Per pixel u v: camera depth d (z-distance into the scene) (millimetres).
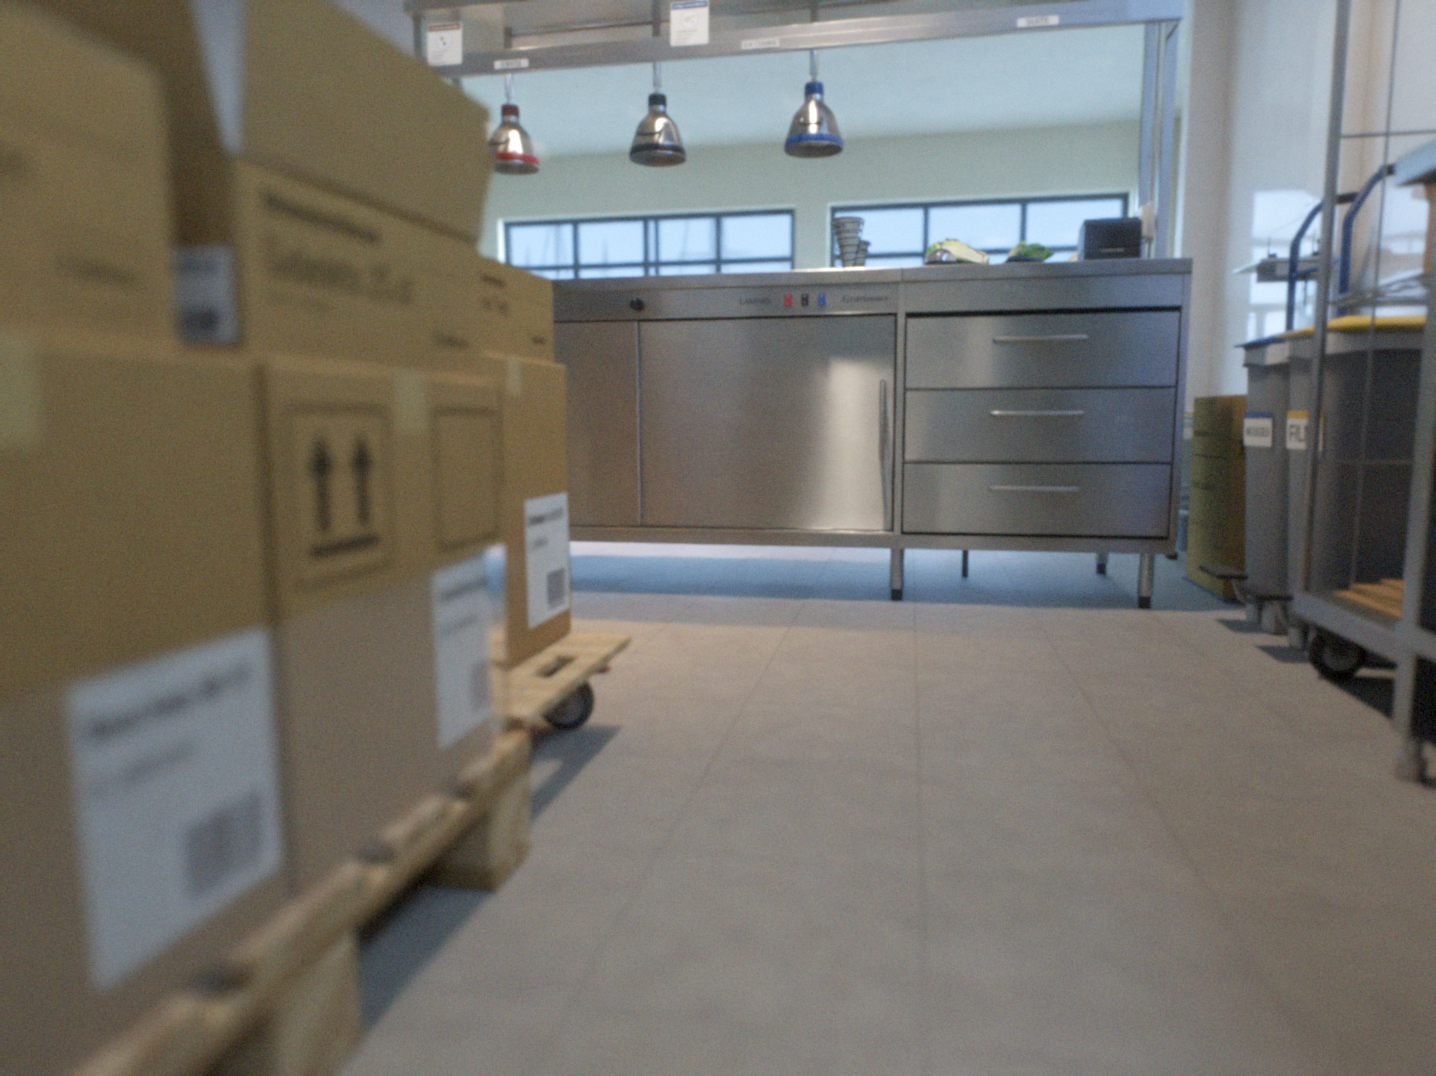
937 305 2468
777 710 1637
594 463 2701
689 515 2689
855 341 2543
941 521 2532
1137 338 2385
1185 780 1312
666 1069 731
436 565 900
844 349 2551
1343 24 1707
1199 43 4131
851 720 1580
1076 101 7487
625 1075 725
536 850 1106
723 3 2774
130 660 546
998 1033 773
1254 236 3752
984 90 7229
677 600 2645
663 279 2594
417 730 871
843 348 2551
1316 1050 750
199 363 594
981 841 1125
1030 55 6539
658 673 1880
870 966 868
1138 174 2756
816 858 1083
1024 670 1892
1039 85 7126
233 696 630
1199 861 1072
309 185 738
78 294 526
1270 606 2187
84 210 529
